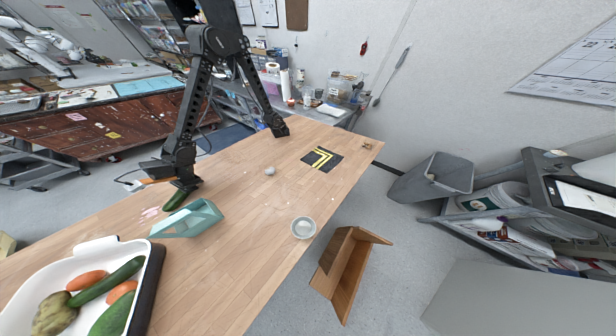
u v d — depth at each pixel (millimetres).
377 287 955
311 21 1024
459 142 1042
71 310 304
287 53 1270
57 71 1650
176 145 385
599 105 620
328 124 959
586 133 693
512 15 586
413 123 1133
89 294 315
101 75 1810
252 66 451
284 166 657
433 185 924
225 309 329
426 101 975
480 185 1187
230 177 608
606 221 491
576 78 599
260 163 670
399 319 853
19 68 1972
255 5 1174
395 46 862
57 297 302
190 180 492
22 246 1107
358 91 1028
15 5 1895
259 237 440
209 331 305
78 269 368
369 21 848
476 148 1008
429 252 1104
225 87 1476
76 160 1599
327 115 1051
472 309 735
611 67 543
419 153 1298
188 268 383
